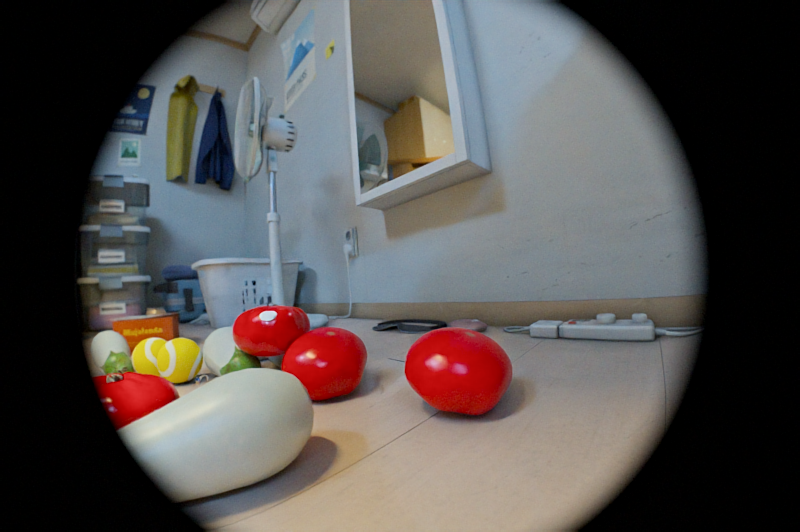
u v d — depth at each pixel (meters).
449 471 0.171
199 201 1.873
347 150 1.102
